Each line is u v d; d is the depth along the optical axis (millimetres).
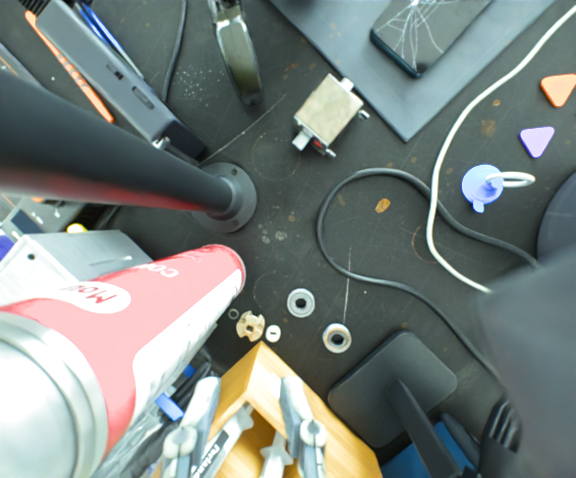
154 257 235
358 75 203
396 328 226
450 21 187
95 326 70
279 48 208
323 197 218
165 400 179
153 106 153
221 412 170
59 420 55
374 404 223
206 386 109
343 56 202
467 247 214
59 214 207
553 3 191
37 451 51
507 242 212
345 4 198
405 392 201
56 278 146
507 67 198
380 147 211
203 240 230
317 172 216
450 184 210
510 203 208
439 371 215
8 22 221
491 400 227
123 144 77
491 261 214
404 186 213
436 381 217
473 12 185
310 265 226
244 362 222
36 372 55
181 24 208
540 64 196
